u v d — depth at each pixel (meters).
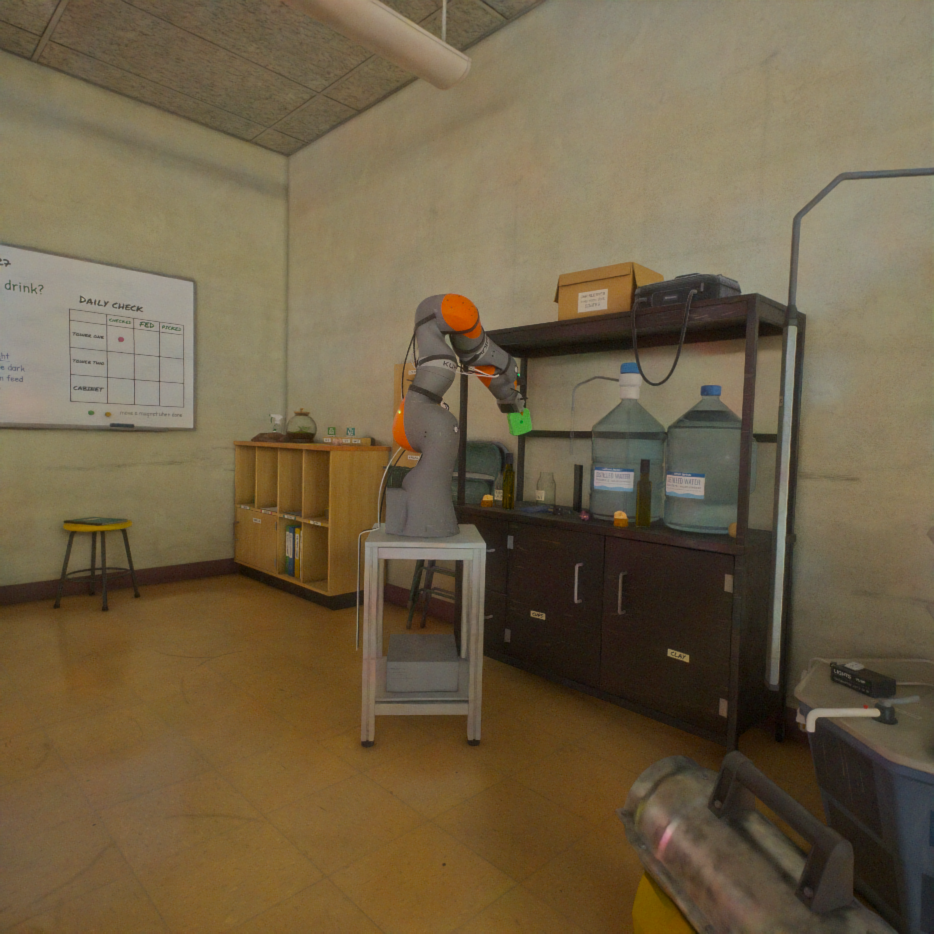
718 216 2.300
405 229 3.585
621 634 2.105
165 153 3.947
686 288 1.978
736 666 1.831
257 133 4.184
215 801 1.695
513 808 1.694
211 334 4.200
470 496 3.105
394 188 3.650
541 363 2.895
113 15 3.055
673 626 1.971
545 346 2.777
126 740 2.013
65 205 3.597
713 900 1.006
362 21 2.406
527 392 2.958
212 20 3.060
